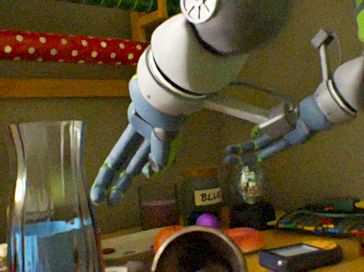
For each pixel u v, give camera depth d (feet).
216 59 1.080
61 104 2.961
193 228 1.496
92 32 3.144
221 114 3.877
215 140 3.858
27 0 2.846
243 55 1.069
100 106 3.151
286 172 3.405
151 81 1.141
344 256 2.048
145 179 3.362
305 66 3.226
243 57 1.144
